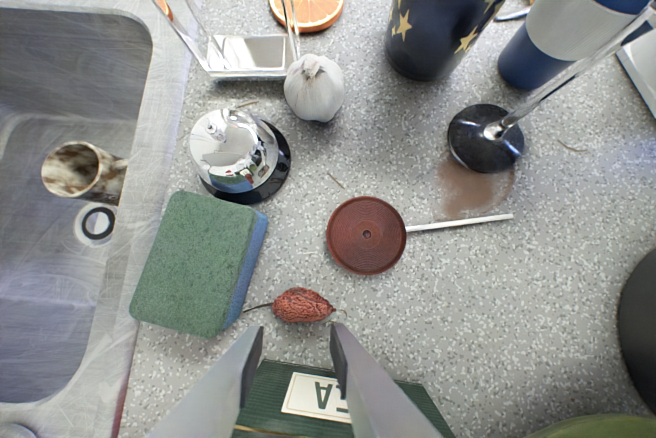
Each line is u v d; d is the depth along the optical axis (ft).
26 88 0.990
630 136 0.578
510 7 0.636
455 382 0.494
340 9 0.615
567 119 0.585
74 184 0.933
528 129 0.582
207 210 0.445
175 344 0.506
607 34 0.411
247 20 0.631
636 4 0.360
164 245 0.435
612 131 0.580
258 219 0.474
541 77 0.545
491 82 0.602
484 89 0.599
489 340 0.506
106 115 1.153
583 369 0.497
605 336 0.507
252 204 0.542
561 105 0.591
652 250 0.529
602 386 0.492
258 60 0.560
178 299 0.420
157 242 0.436
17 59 0.831
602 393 0.490
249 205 0.553
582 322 0.512
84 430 0.474
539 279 0.526
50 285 1.067
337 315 0.515
